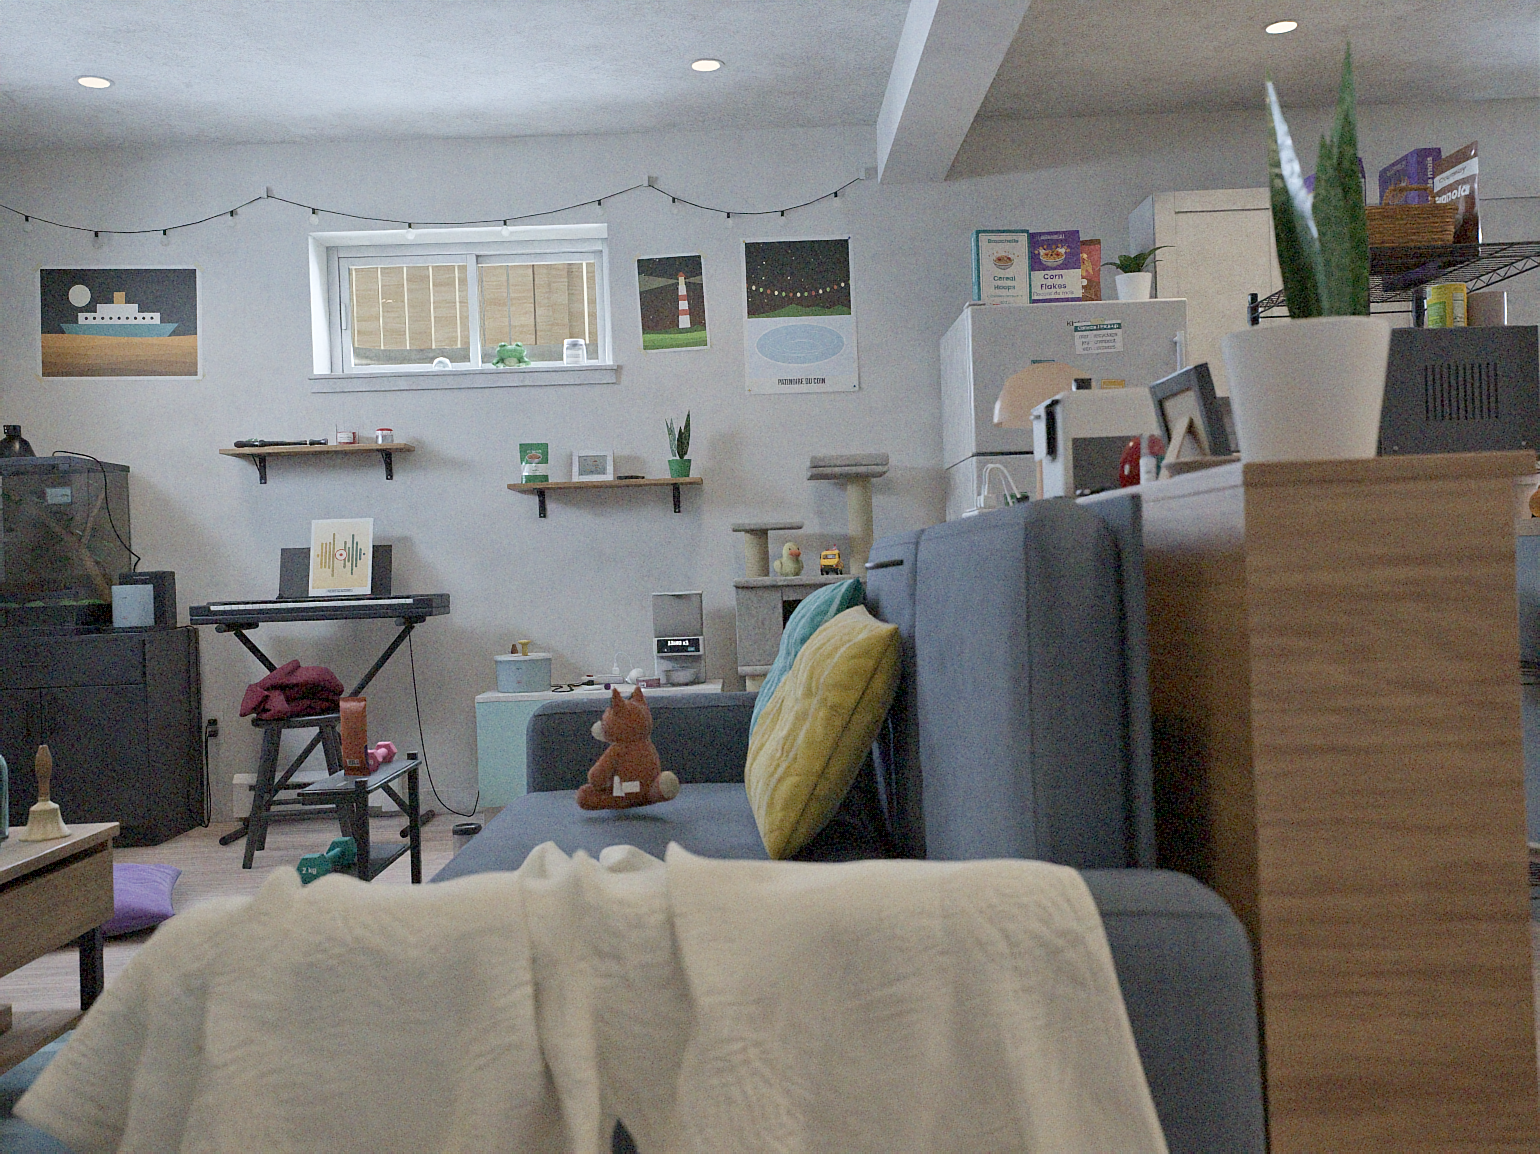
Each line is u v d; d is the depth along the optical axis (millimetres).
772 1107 1096
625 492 5270
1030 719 1282
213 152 5261
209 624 4837
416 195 5266
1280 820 1176
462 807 5253
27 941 2308
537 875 1983
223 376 5261
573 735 2994
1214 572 1257
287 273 5263
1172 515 1375
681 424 5271
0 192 5256
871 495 5130
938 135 4706
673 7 4124
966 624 1516
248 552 5261
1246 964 1143
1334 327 1272
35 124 4978
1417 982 1176
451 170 5267
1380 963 1176
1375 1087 1176
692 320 5271
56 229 5257
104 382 5258
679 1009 1113
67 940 2438
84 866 2505
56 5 3988
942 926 1117
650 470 5271
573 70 4603
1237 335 1322
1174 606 1379
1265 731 1175
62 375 5256
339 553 5138
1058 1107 1109
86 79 4550
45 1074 1136
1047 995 1116
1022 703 1293
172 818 4963
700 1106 1069
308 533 5262
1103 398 2051
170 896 3739
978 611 1440
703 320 5271
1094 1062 1114
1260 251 4961
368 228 5265
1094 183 5282
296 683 4471
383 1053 1109
